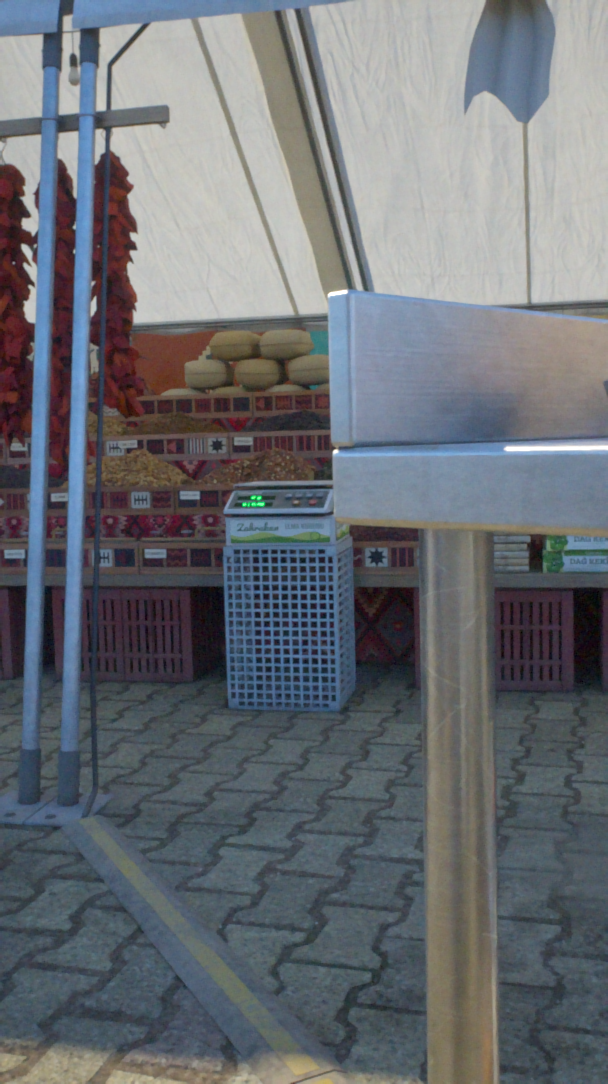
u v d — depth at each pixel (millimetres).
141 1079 1459
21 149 6078
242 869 2164
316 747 2992
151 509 4188
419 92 5456
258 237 6627
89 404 5054
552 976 1706
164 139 5907
